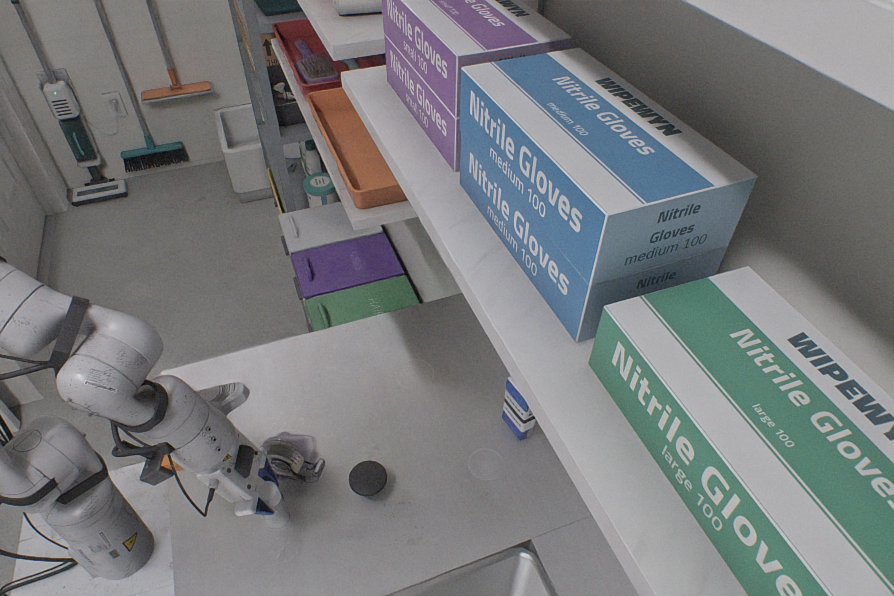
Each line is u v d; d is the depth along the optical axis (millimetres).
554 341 467
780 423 340
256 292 2523
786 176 468
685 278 461
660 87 577
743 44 475
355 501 904
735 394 355
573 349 461
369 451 965
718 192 404
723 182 403
